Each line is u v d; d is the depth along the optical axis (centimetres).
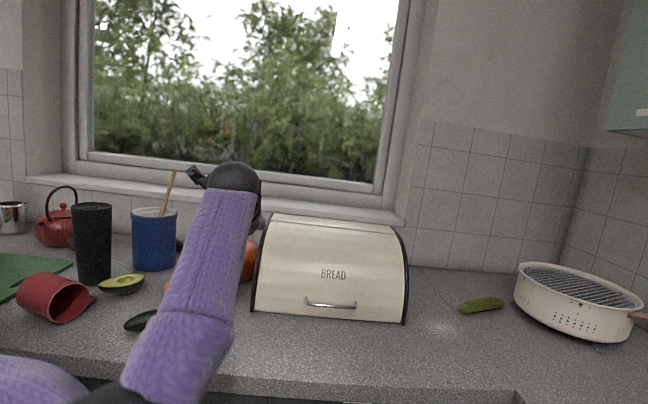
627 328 68.1
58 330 53.3
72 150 114.5
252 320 66.8
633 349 71.5
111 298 66.3
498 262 116.0
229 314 27.3
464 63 101.4
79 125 114.4
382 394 52.4
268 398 56.2
